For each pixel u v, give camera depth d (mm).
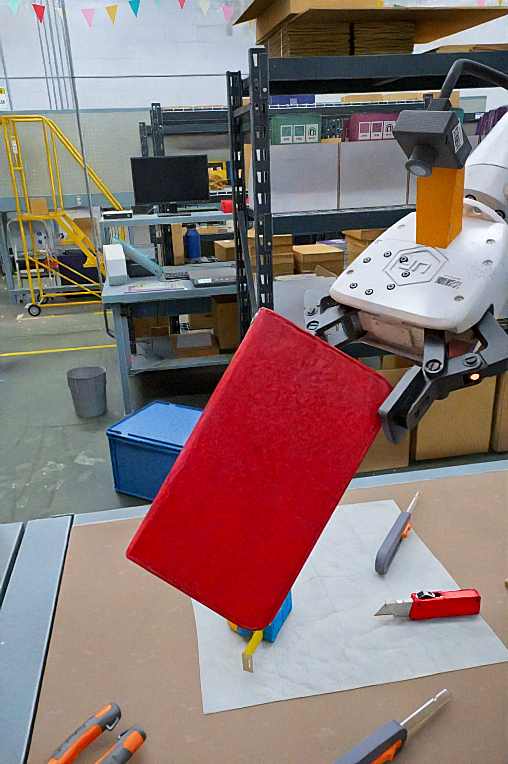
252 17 2513
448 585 877
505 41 9600
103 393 3768
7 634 826
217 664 758
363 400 364
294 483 356
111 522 1065
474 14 2261
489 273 378
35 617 854
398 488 1132
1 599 913
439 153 363
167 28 8727
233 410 359
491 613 824
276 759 640
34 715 714
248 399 361
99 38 8625
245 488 354
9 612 866
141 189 3933
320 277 2660
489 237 396
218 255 4754
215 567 348
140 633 814
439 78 2791
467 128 7073
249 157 4270
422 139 357
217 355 3951
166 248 4283
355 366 366
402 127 361
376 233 3593
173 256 4310
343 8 2056
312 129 2368
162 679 742
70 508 2776
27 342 5408
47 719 698
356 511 1064
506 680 722
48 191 6521
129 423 2866
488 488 1121
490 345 365
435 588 872
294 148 2380
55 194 6543
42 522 1077
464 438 3066
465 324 367
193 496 352
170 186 3957
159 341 4315
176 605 861
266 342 365
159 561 347
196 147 6627
